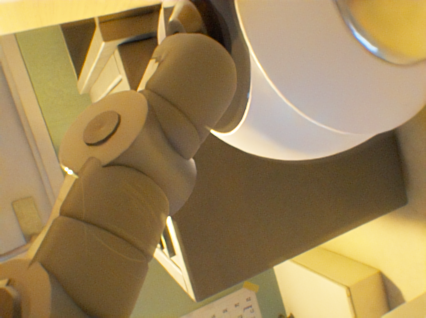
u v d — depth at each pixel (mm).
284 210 508
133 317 939
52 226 59
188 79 74
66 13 346
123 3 365
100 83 616
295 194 513
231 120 111
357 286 692
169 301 969
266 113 101
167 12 126
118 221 61
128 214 63
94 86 690
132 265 62
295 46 86
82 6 340
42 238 64
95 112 75
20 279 56
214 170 473
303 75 88
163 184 72
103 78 575
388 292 711
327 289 736
